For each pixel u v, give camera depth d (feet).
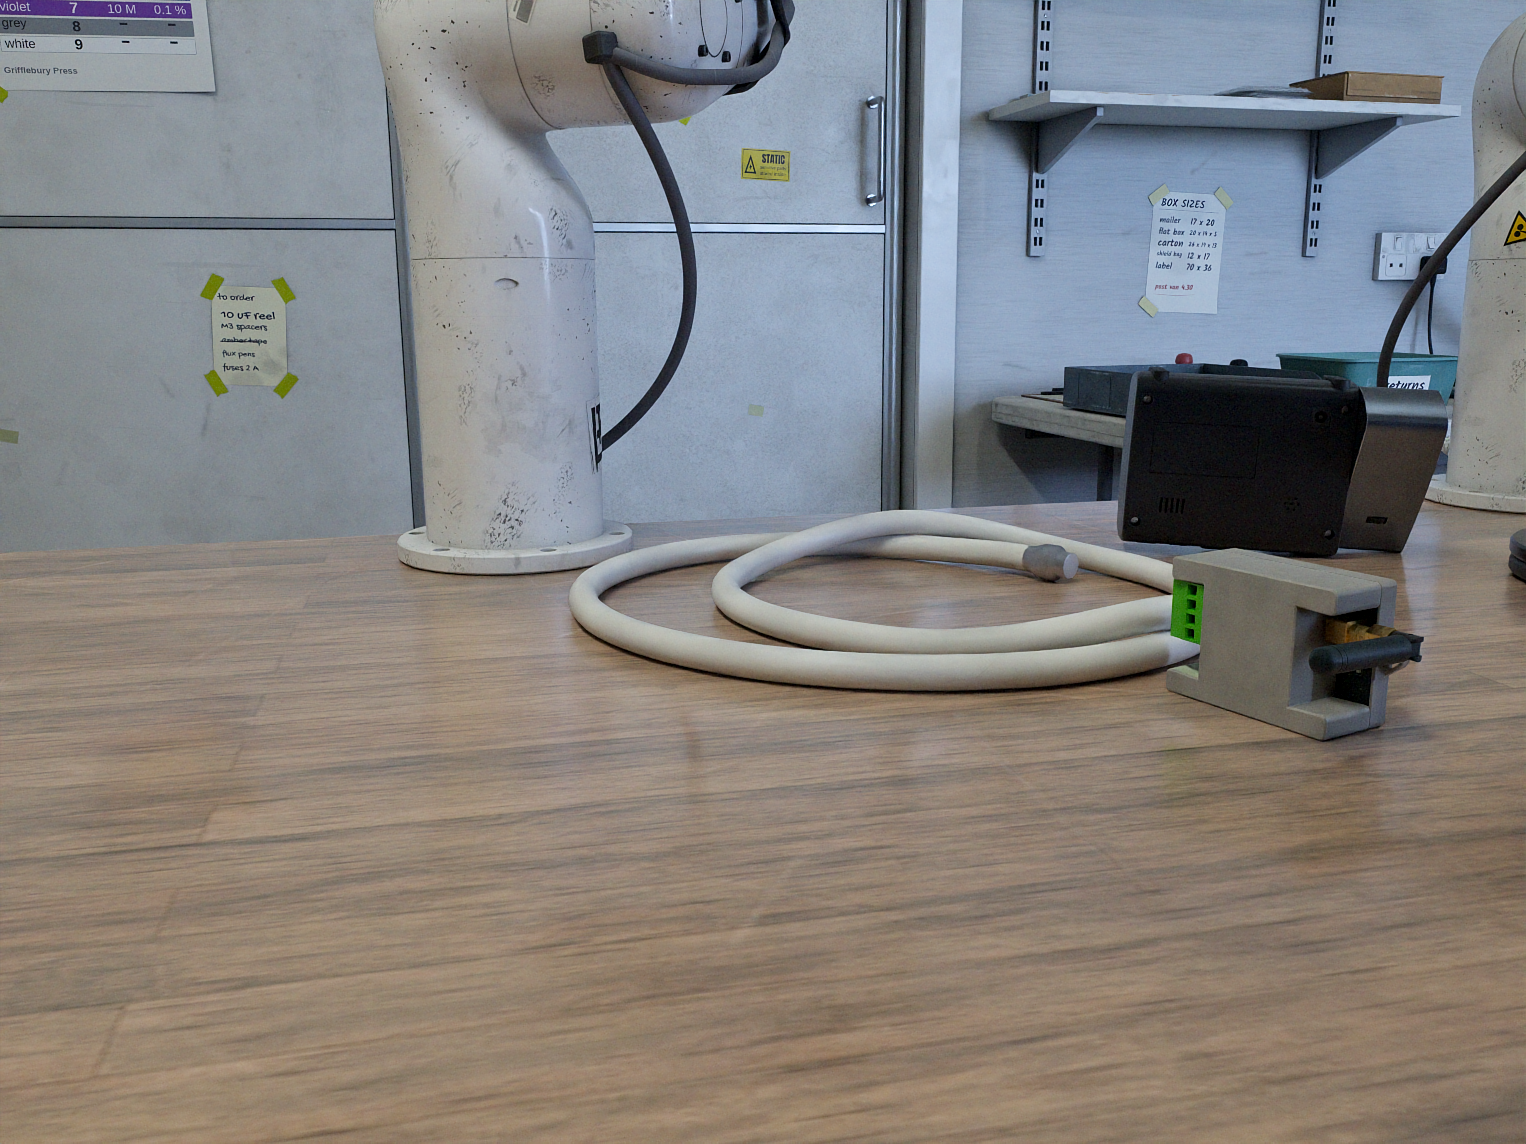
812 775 1.248
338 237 6.582
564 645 1.719
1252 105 6.866
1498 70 2.644
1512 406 2.693
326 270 6.597
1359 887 1.006
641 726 1.394
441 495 2.211
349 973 0.888
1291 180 7.866
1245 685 1.406
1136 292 7.737
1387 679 1.363
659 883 1.021
